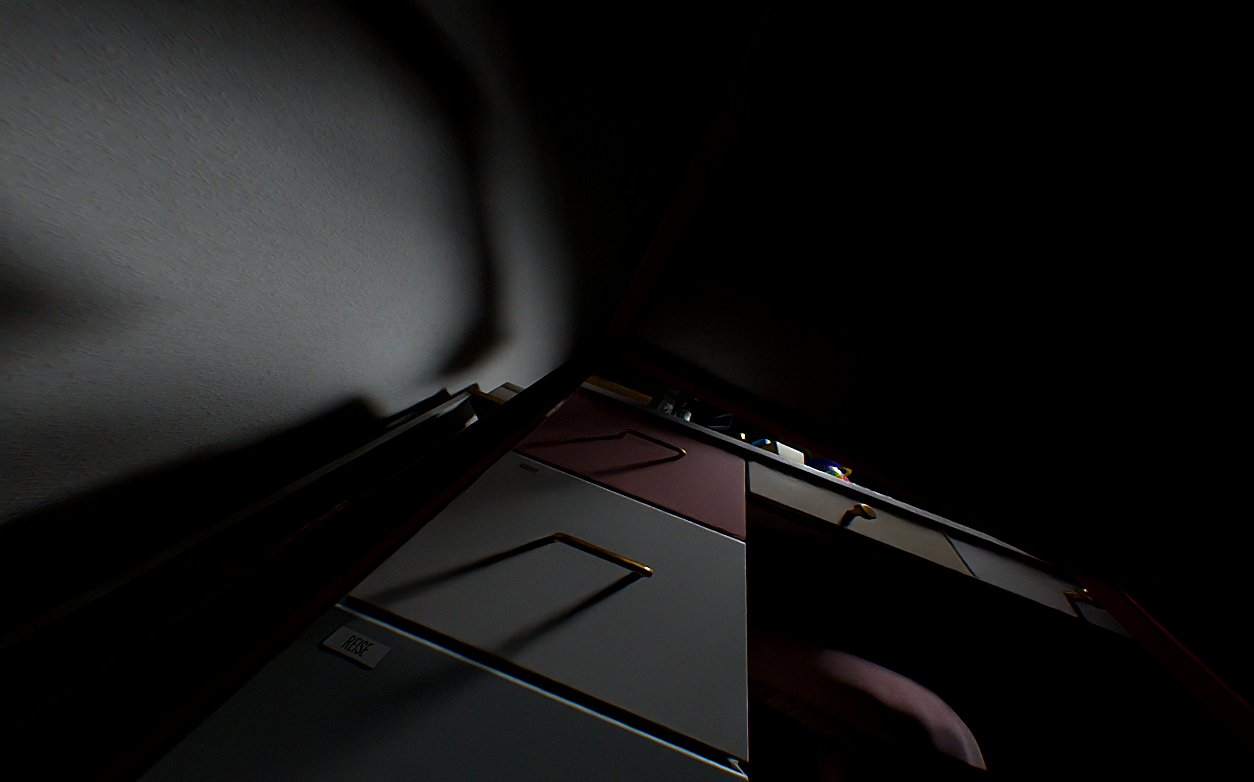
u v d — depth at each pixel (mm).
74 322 172
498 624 201
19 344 162
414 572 211
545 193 458
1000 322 181
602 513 295
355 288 297
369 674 167
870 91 127
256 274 228
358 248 278
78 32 132
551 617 213
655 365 293
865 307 200
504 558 236
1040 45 107
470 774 149
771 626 327
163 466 247
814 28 115
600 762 165
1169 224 130
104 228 164
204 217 191
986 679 586
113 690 61
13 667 238
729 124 137
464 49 259
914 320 197
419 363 435
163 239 182
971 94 120
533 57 317
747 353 266
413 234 316
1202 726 335
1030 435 239
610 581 245
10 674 239
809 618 658
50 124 137
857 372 244
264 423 296
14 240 145
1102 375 186
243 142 187
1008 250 154
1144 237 135
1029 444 246
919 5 108
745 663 225
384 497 108
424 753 151
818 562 489
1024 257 154
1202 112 107
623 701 188
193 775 129
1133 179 123
